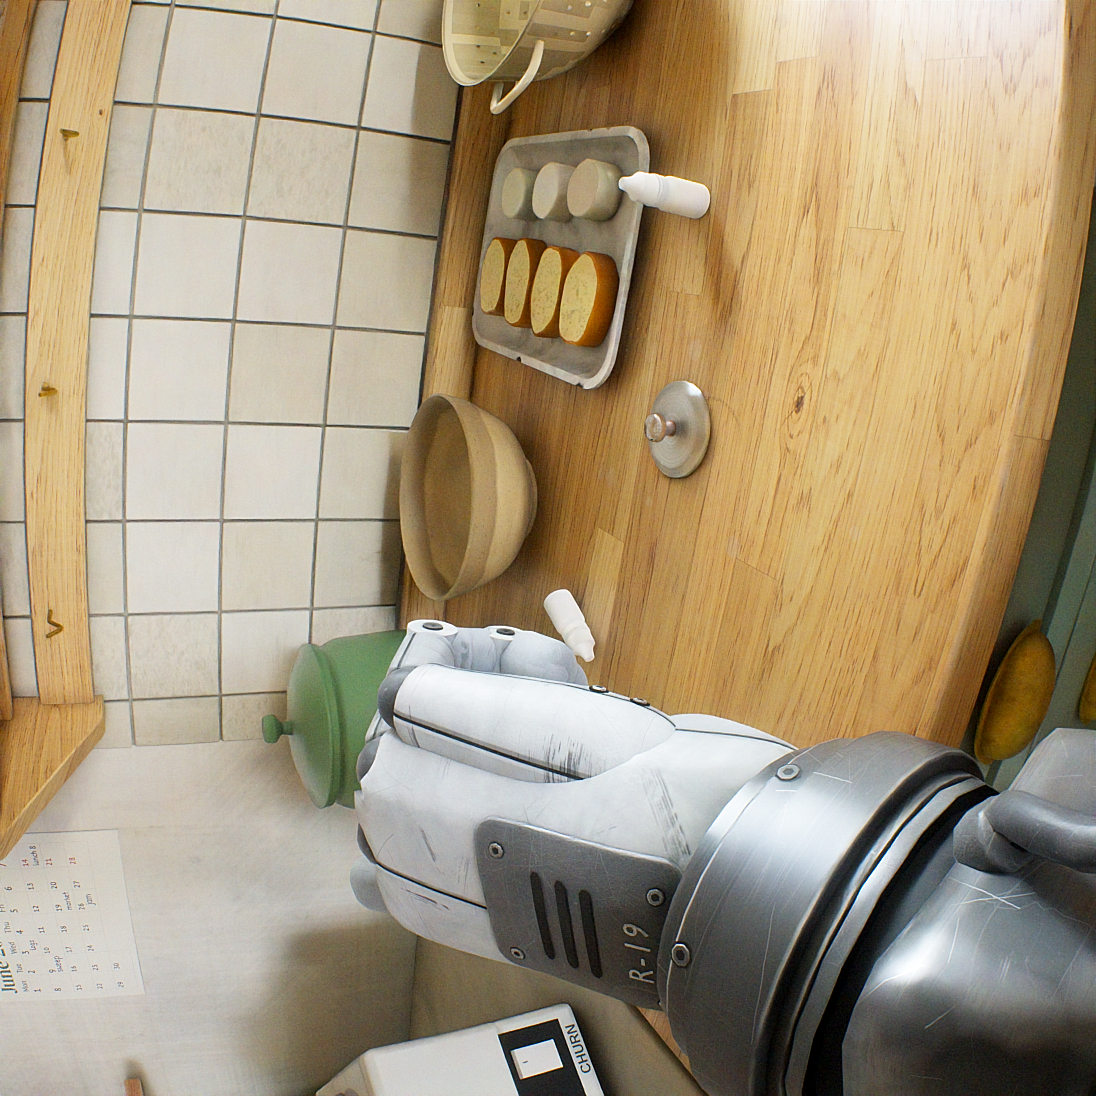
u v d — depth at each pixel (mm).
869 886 95
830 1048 92
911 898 94
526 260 747
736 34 518
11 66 571
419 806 150
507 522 725
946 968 75
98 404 756
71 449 738
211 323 785
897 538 427
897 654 426
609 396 674
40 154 653
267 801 991
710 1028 99
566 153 719
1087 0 305
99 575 807
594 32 595
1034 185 338
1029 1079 68
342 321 845
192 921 994
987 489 376
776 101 490
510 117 829
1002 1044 68
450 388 900
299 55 732
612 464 671
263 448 849
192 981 1022
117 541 806
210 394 807
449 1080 641
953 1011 72
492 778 146
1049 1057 66
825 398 471
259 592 896
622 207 646
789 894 98
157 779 915
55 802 862
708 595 568
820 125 459
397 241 843
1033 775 97
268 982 1081
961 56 363
